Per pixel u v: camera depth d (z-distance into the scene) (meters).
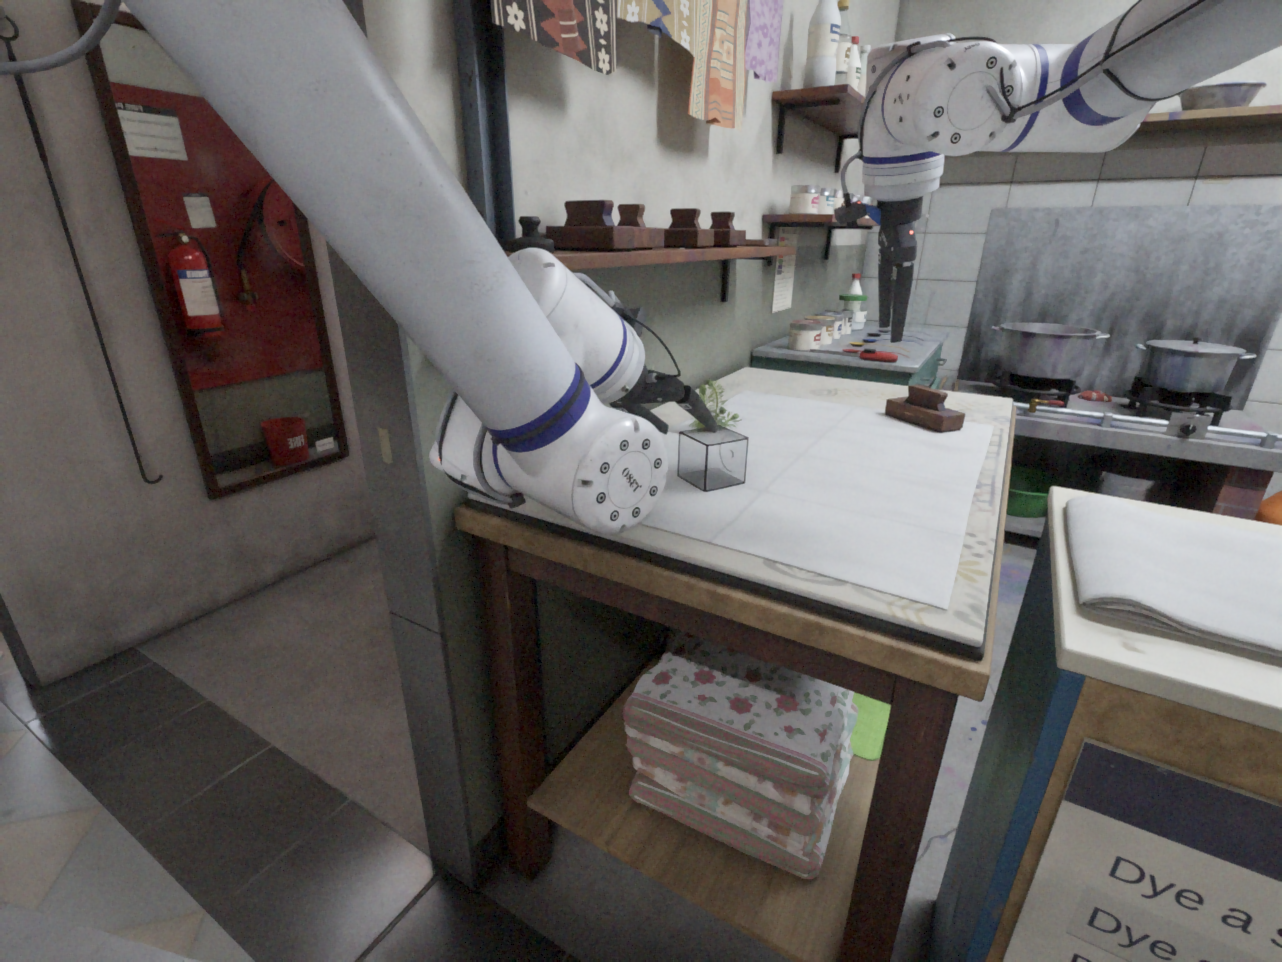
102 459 1.715
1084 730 0.537
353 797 1.381
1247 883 0.502
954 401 1.464
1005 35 2.420
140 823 1.316
